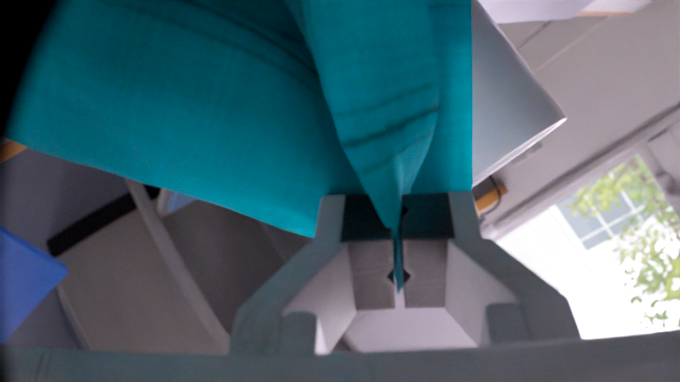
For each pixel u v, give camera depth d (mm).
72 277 1084
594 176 1390
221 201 89
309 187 90
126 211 1343
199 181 81
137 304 1273
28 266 242
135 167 74
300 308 73
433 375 56
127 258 1288
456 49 100
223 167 78
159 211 1328
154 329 1298
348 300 89
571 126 1169
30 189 790
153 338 1284
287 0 73
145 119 62
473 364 58
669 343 66
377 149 83
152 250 1380
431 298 97
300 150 83
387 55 73
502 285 80
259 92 72
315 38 72
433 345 1090
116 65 51
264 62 71
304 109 82
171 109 63
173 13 53
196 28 57
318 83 86
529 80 203
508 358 60
